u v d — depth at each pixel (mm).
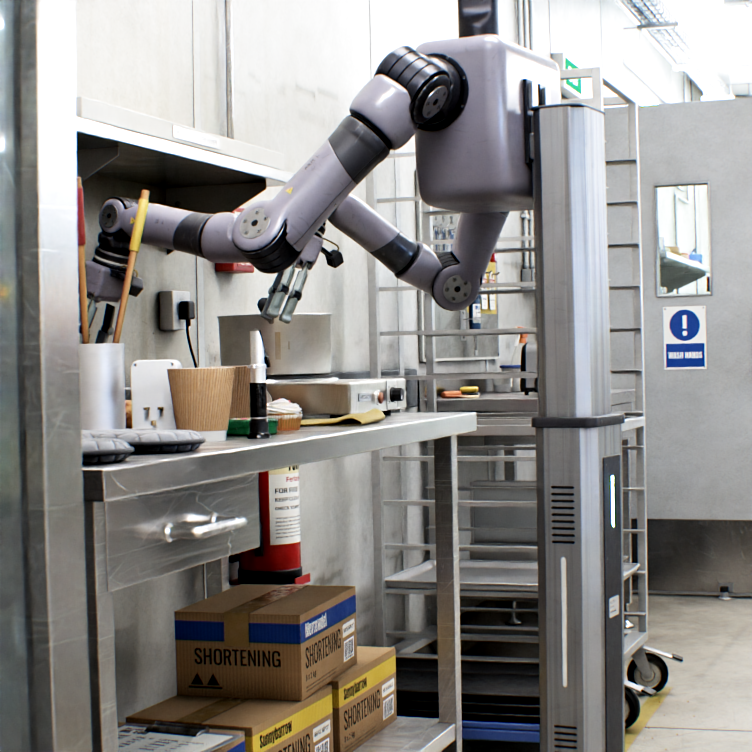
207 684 2864
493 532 5189
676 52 8862
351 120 2433
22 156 1352
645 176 6515
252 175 3199
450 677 3281
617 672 2579
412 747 3082
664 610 6132
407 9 5030
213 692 2861
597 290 2562
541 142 2540
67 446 1383
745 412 6364
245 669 2843
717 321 6404
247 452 2209
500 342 6046
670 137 6468
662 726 4220
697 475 6449
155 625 3320
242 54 3796
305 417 3238
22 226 1352
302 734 2814
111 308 2679
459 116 2522
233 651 2849
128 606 3209
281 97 4025
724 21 9342
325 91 4323
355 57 4557
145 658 3273
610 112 6569
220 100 3674
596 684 2515
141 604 3263
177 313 3372
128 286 2438
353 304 4507
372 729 3173
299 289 2800
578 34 7571
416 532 5022
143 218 2458
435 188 2570
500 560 5164
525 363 5269
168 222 2530
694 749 3957
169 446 2075
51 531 1354
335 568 4335
